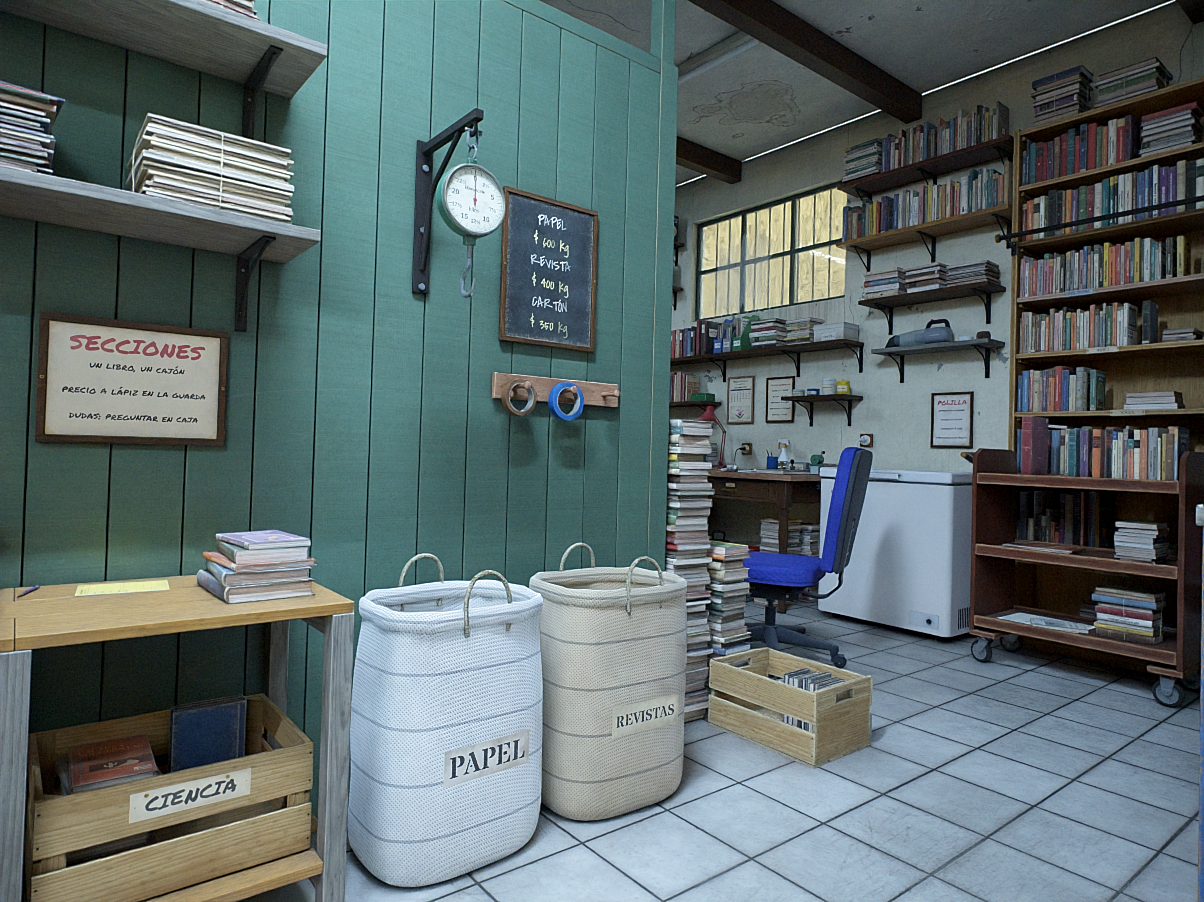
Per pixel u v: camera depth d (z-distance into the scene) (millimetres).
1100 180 3655
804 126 5091
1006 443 4136
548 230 2215
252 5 1499
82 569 1516
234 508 1693
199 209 1412
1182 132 3342
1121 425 3707
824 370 5082
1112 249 3514
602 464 2362
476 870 1646
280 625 1707
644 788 1922
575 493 2296
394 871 1546
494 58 2111
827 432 5047
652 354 2495
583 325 2298
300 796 1402
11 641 1087
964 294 4267
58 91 1488
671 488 2565
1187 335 3296
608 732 1860
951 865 1722
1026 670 3354
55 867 1166
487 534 2103
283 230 1507
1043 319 3740
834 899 1577
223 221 1438
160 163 1405
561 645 1878
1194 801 2088
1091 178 3633
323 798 1383
